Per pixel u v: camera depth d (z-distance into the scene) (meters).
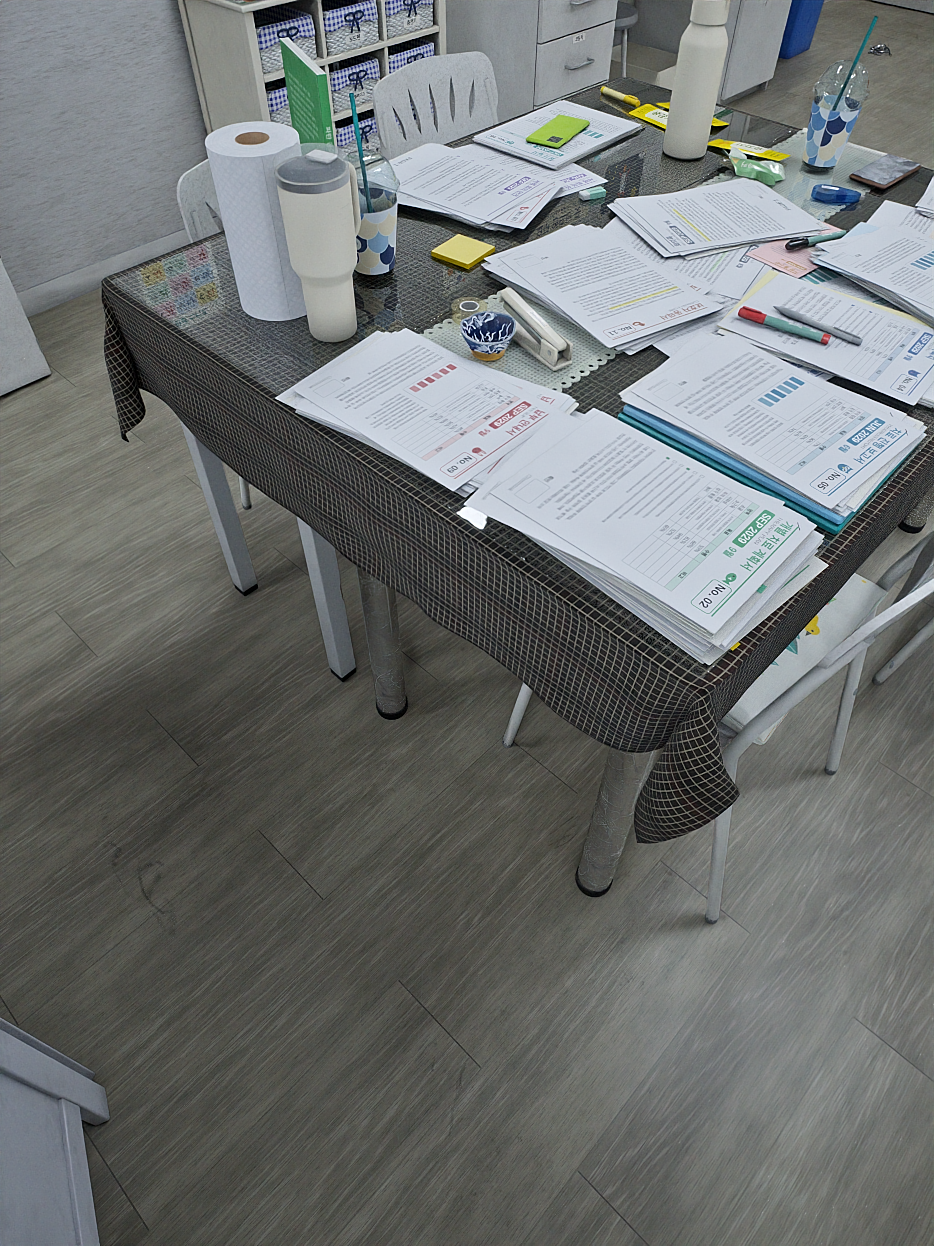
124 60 2.389
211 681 1.680
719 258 1.347
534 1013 1.278
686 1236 1.097
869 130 3.655
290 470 1.187
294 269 1.102
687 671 0.809
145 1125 1.175
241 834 1.466
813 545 0.889
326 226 1.041
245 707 1.640
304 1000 1.287
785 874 1.426
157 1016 1.269
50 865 1.425
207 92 2.545
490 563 0.942
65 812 1.490
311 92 1.201
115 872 1.418
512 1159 1.153
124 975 1.308
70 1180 0.983
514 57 2.840
